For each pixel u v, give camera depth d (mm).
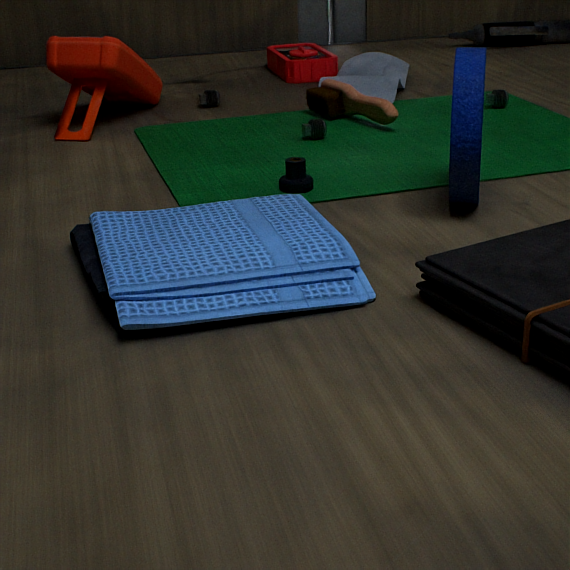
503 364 541
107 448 473
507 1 1639
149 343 578
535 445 465
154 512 425
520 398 506
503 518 414
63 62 1034
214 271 618
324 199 816
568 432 475
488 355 552
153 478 449
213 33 1532
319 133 991
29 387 532
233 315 590
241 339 580
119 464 460
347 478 444
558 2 1663
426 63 1380
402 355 555
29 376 544
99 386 531
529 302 544
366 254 702
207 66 1407
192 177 886
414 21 1610
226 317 589
